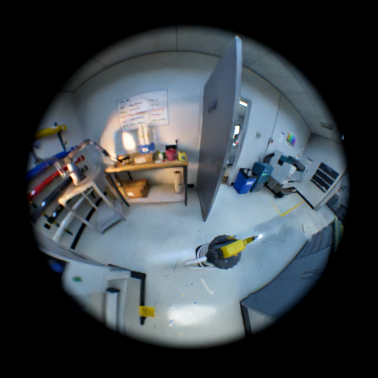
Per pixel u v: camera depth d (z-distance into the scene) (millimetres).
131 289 390
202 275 636
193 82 631
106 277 195
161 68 423
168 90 694
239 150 1458
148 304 293
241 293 367
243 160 1575
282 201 1491
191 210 1435
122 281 358
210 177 902
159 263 736
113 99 567
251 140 1261
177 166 973
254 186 1660
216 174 726
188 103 860
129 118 859
